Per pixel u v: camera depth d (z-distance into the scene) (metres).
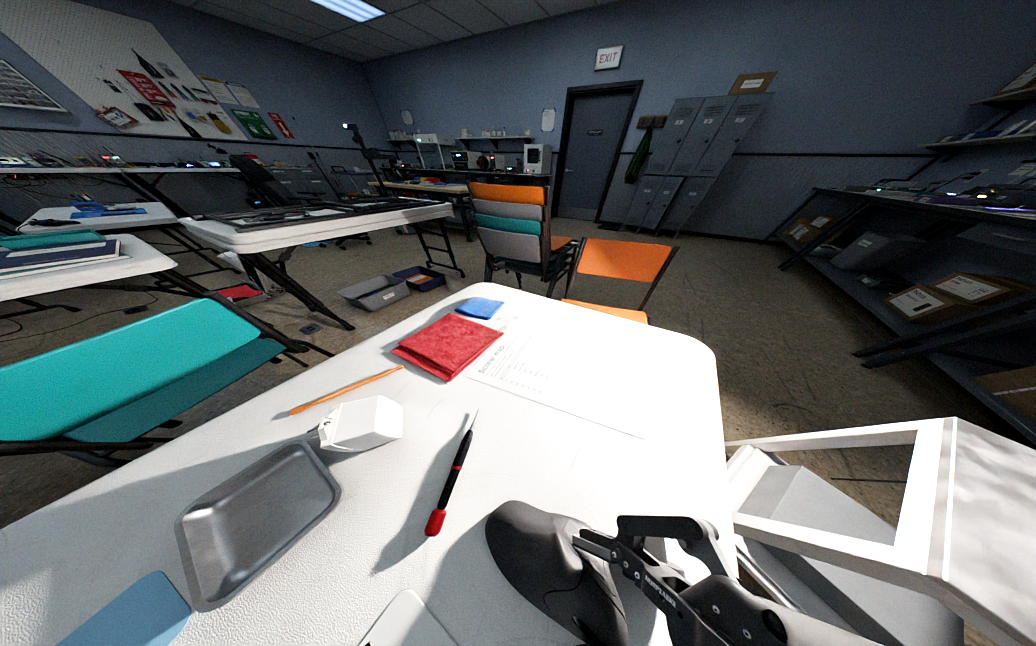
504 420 0.276
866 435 0.456
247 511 0.199
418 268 1.984
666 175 2.799
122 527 0.189
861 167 2.338
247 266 1.603
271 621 0.153
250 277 1.712
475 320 0.450
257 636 0.148
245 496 0.207
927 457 0.342
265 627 0.151
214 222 0.952
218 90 2.949
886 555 0.265
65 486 0.692
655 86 2.574
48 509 0.197
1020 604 0.211
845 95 2.090
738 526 0.435
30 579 0.165
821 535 0.327
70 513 0.195
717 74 2.323
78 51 2.241
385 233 3.169
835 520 0.469
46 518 0.192
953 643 0.349
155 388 0.422
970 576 0.225
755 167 2.679
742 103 2.123
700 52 2.271
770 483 0.561
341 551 0.181
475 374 0.334
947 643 0.349
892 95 1.990
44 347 1.177
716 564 0.114
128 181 2.539
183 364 0.441
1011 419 0.767
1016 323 0.835
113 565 0.171
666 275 2.176
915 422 0.410
